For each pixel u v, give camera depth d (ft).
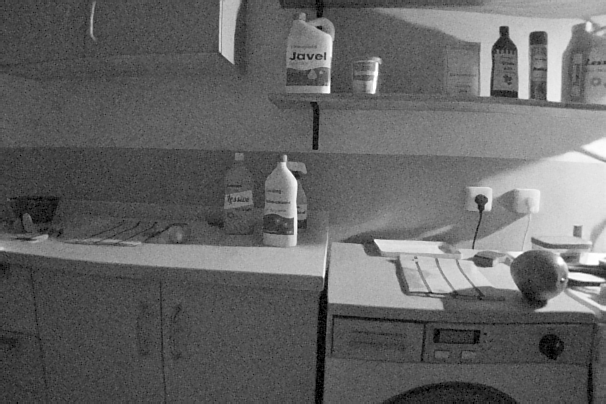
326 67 3.998
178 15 3.628
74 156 5.047
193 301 3.076
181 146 4.855
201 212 4.863
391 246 4.451
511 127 4.362
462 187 4.504
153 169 4.932
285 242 3.608
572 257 3.632
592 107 3.503
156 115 4.850
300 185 4.281
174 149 4.870
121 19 3.698
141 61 4.019
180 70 4.472
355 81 4.058
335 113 4.586
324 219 4.686
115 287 3.147
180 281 2.954
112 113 4.917
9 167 5.202
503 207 4.471
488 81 4.339
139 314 3.029
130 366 3.216
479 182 4.475
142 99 4.849
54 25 3.791
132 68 4.371
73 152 5.043
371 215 4.666
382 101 3.798
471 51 3.903
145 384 3.219
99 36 3.744
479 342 2.634
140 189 4.982
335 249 4.261
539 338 2.578
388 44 4.430
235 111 4.726
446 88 3.943
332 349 2.896
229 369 3.104
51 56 3.831
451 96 3.670
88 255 3.162
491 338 2.621
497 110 4.112
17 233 3.799
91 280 3.169
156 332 3.146
